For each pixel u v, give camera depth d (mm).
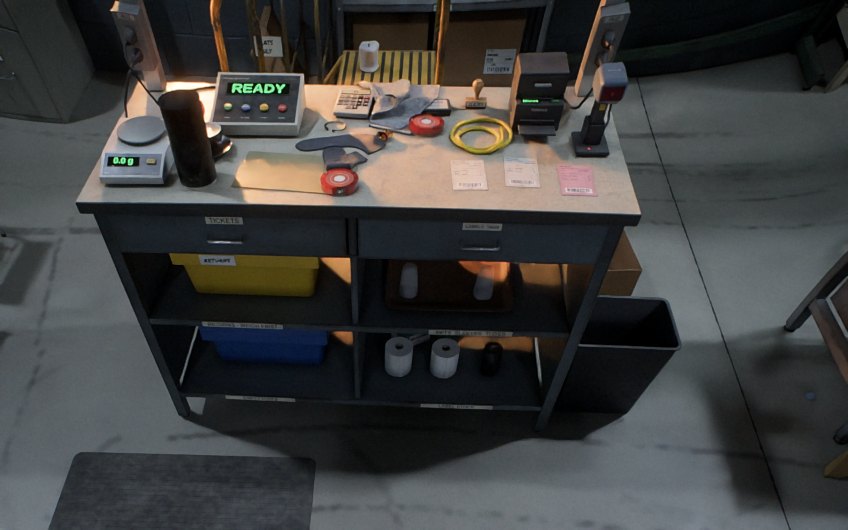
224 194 1557
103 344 2574
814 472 2173
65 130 3512
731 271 2758
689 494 2132
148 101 1825
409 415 2343
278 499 2139
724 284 2712
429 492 2154
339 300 1957
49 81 3394
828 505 2100
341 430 2310
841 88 3423
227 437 2300
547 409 2168
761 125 3353
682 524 2070
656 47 3557
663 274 2753
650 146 3317
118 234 1644
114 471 2213
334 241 1621
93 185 1594
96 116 3594
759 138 3296
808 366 2442
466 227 1560
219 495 2151
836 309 2352
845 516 2076
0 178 3257
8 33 3253
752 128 3347
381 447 2264
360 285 1895
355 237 1627
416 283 1988
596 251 1593
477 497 2140
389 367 2225
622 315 2173
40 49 3346
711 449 2233
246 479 2186
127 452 2270
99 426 2338
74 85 3625
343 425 2323
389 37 3263
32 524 2112
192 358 2315
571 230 1546
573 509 2108
